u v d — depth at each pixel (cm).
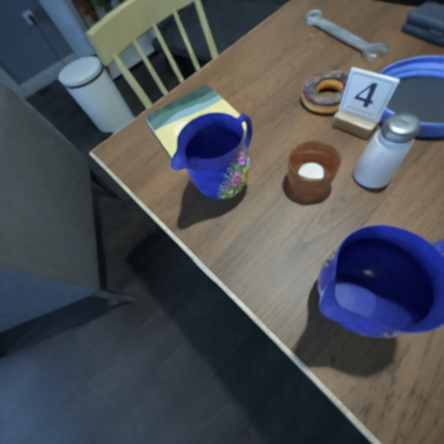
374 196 36.8
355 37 54.1
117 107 153.9
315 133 44.7
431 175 36.7
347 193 37.8
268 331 31.0
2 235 57.1
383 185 36.4
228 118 34.2
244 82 55.6
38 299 73.3
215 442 83.8
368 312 29.5
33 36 201.3
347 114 42.1
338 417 81.1
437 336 27.6
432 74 45.1
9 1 182.6
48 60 216.0
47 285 68.0
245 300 33.1
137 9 64.2
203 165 31.1
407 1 183.6
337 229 35.4
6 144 70.2
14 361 109.5
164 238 125.1
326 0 65.7
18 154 72.7
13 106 80.2
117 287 117.1
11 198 63.6
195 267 114.7
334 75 46.5
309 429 81.0
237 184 35.6
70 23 172.8
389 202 35.9
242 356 94.1
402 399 25.7
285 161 42.9
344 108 41.9
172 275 114.9
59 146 95.8
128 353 102.2
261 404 86.2
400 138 29.0
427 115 41.4
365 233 23.6
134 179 47.4
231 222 39.1
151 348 101.5
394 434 24.6
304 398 84.8
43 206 73.2
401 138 28.9
